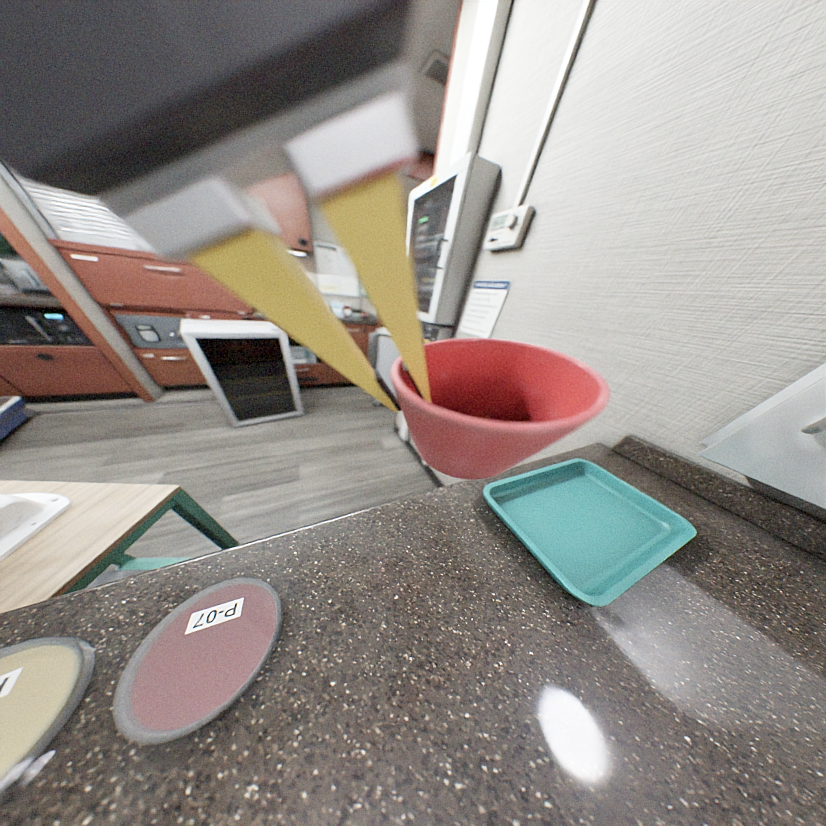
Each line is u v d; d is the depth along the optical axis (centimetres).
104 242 130.4
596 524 31.2
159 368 179.6
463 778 13.6
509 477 38.0
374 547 25.2
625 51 38.7
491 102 61.6
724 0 30.2
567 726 15.7
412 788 13.1
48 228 120.3
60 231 122.6
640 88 38.0
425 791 13.1
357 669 17.0
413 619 20.0
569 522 31.0
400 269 7.3
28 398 158.8
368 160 5.1
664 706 17.0
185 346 178.8
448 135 77.2
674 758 15.0
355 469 138.4
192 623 17.3
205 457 133.6
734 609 23.6
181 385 199.5
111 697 14.7
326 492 120.7
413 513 29.7
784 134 28.4
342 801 12.6
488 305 74.4
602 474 38.7
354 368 10.2
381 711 15.4
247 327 140.6
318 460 141.9
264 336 135.2
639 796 13.7
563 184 50.2
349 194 5.7
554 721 15.8
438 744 14.5
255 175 5.9
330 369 222.6
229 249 6.2
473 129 64.6
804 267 28.7
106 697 14.7
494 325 74.3
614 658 19.1
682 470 40.3
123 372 161.3
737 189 31.9
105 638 17.0
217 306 167.2
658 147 37.4
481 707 16.0
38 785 12.1
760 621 22.9
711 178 33.5
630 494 35.6
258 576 21.6
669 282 39.0
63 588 30.3
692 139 34.4
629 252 42.8
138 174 5.1
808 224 28.1
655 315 41.2
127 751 13.2
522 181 56.7
